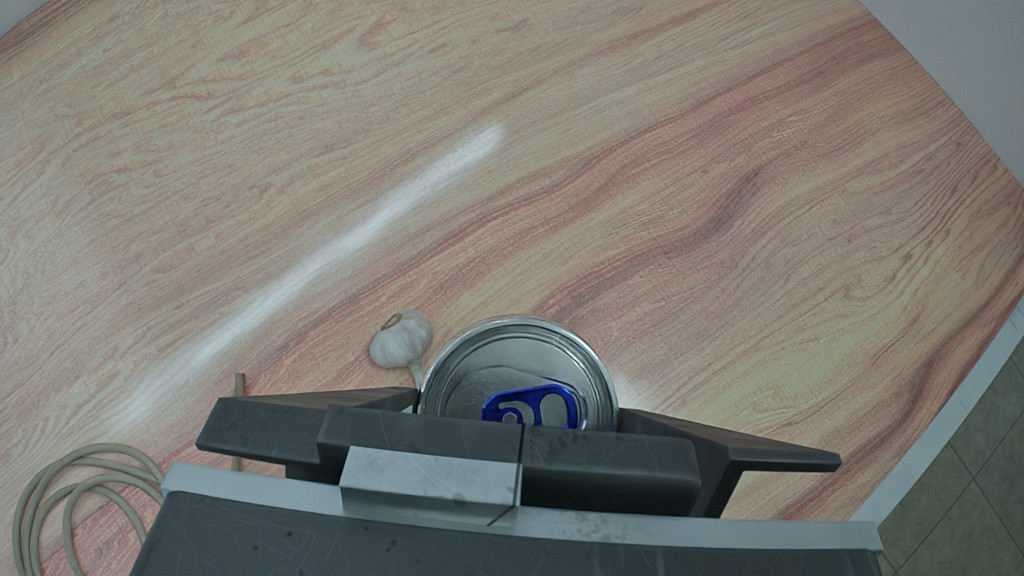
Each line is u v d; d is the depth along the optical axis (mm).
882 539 1262
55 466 517
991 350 605
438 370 175
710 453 102
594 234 609
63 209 591
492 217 608
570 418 177
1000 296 617
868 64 676
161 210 595
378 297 585
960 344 602
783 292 605
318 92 631
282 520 79
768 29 677
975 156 657
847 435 575
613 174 624
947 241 629
